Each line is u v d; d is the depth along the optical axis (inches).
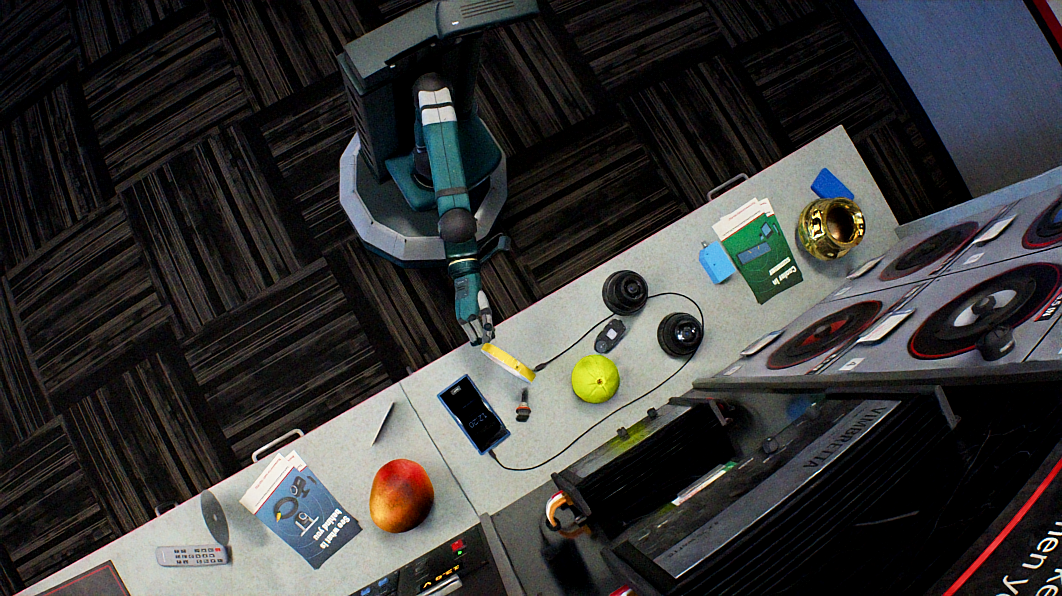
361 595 46.07
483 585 36.38
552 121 96.31
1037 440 17.46
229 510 48.65
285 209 88.21
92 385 79.58
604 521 36.52
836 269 60.48
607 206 95.43
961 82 93.01
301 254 87.59
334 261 88.15
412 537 50.71
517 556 38.51
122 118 86.26
